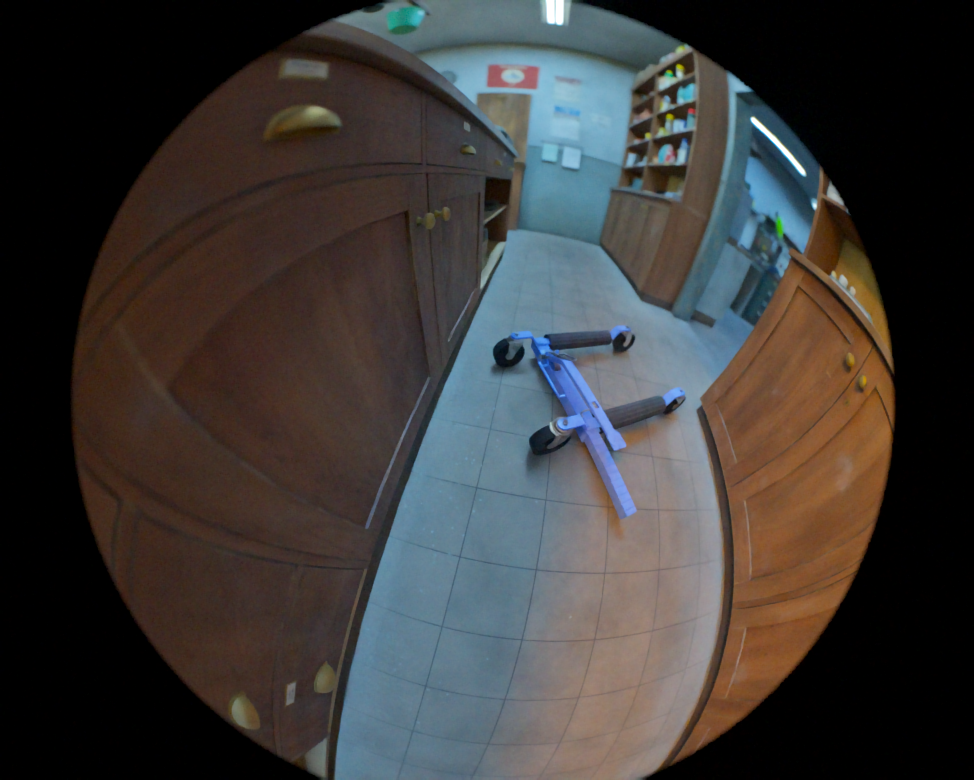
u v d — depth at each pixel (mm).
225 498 118
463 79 959
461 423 777
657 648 300
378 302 348
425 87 152
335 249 217
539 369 947
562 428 608
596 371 960
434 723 194
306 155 103
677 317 1412
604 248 2390
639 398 876
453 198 502
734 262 936
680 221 923
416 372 580
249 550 136
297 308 194
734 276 1015
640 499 616
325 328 247
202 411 102
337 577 299
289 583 185
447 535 559
